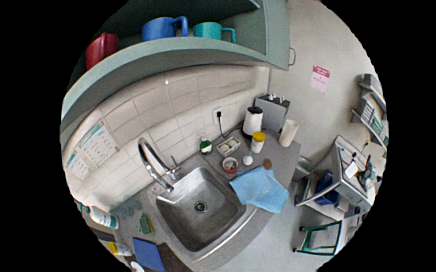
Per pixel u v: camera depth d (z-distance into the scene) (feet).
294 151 1.929
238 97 2.334
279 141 2.175
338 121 1.727
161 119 1.199
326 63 1.183
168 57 0.291
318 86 1.925
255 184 1.420
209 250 0.587
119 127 0.714
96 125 0.389
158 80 0.907
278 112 2.557
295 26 1.040
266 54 0.618
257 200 1.165
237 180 1.454
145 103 0.915
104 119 0.487
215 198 1.741
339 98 1.388
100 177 0.453
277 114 2.615
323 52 1.008
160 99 1.059
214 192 1.853
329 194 1.829
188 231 1.092
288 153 1.907
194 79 1.293
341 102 1.369
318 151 2.887
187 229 1.131
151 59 0.218
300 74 2.245
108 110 0.509
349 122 1.268
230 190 1.401
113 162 0.702
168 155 1.545
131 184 1.026
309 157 3.378
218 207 1.578
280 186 1.330
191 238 0.920
